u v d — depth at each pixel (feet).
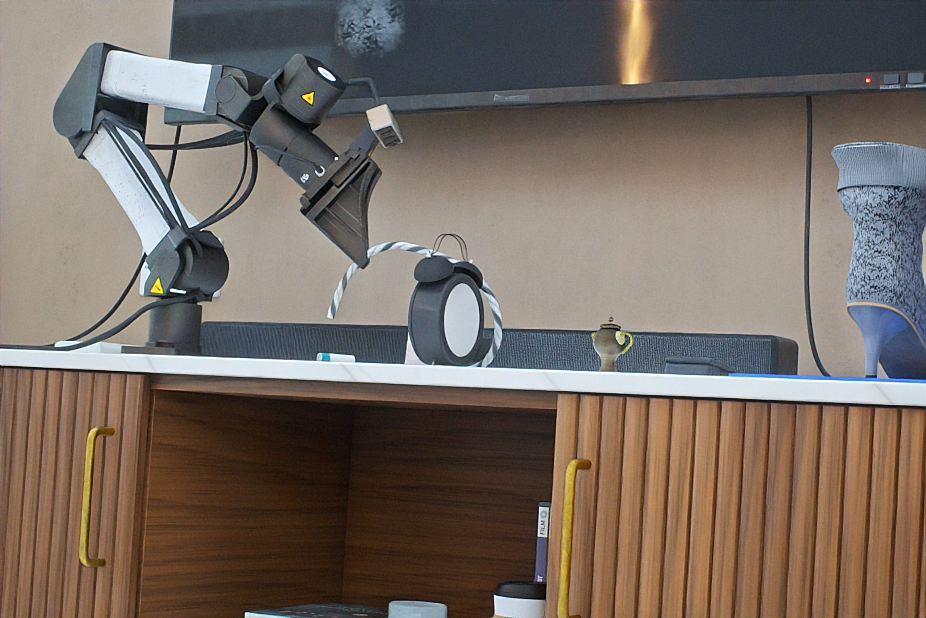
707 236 7.114
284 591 7.343
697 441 5.429
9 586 6.817
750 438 5.338
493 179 7.648
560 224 7.460
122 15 8.844
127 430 6.586
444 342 6.226
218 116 6.864
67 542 6.692
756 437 5.328
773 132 7.012
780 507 5.268
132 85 7.154
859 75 6.448
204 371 6.405
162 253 6.897
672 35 6.848
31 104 9.106
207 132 8.485
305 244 8.123
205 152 8.479
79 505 6.675
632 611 5.483
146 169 7.130
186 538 6.798
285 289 8.156
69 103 7.252
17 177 9.105
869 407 5.164
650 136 7.287
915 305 5.447
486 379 5.805
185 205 8.509
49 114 9.033
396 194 7.896
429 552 7.505
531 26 7.174
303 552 7.456
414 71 7.442
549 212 7.493
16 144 9.133
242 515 7.097
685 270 7.148
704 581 5.370
